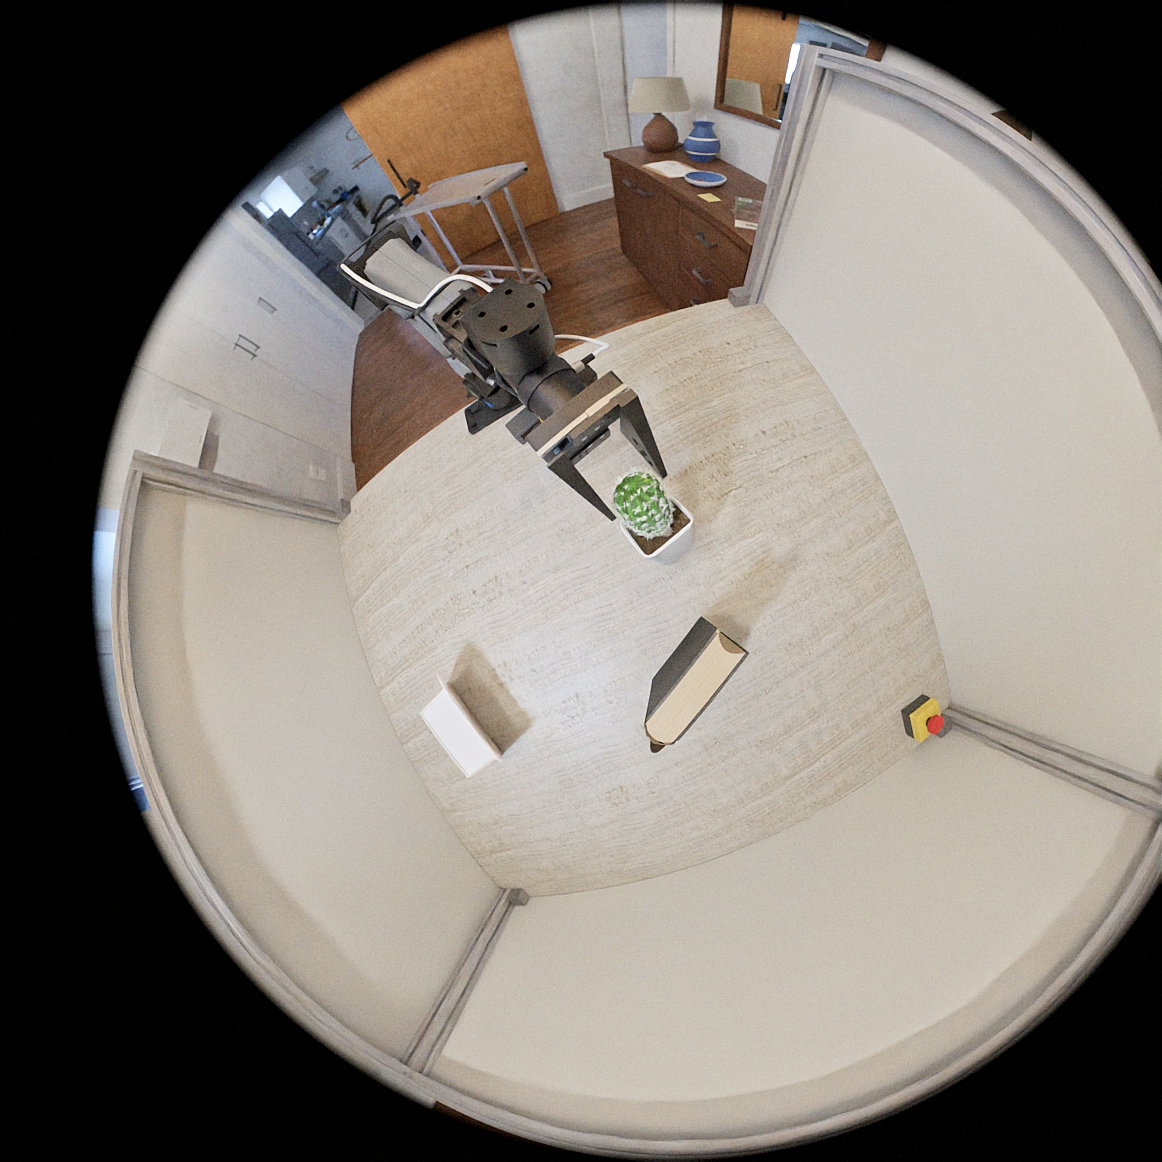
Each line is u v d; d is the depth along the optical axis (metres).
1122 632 0.120
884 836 0.381
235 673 0.192
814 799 0.540
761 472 0.563
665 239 0.890
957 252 0.148
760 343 0.573
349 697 0.457
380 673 0.550
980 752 0.394
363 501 0.565
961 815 0.308
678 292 1.128
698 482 0.562
